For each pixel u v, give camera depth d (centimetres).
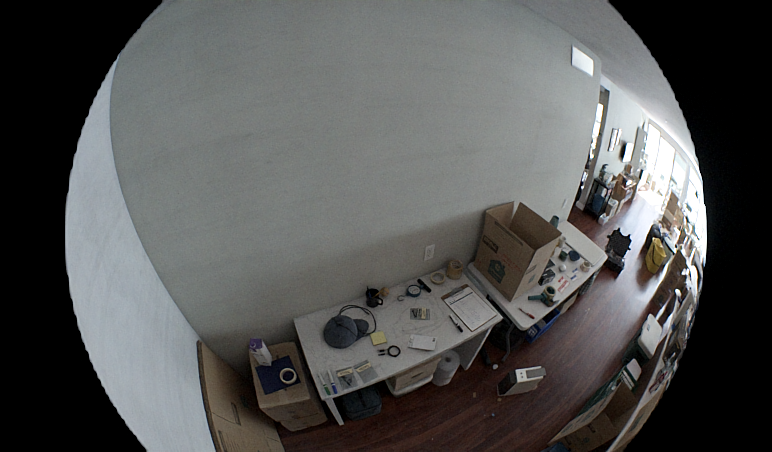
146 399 45.4
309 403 131.5
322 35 79.4
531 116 148.1
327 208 125.0
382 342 144.5
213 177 91.7
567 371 189.9
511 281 166.5
